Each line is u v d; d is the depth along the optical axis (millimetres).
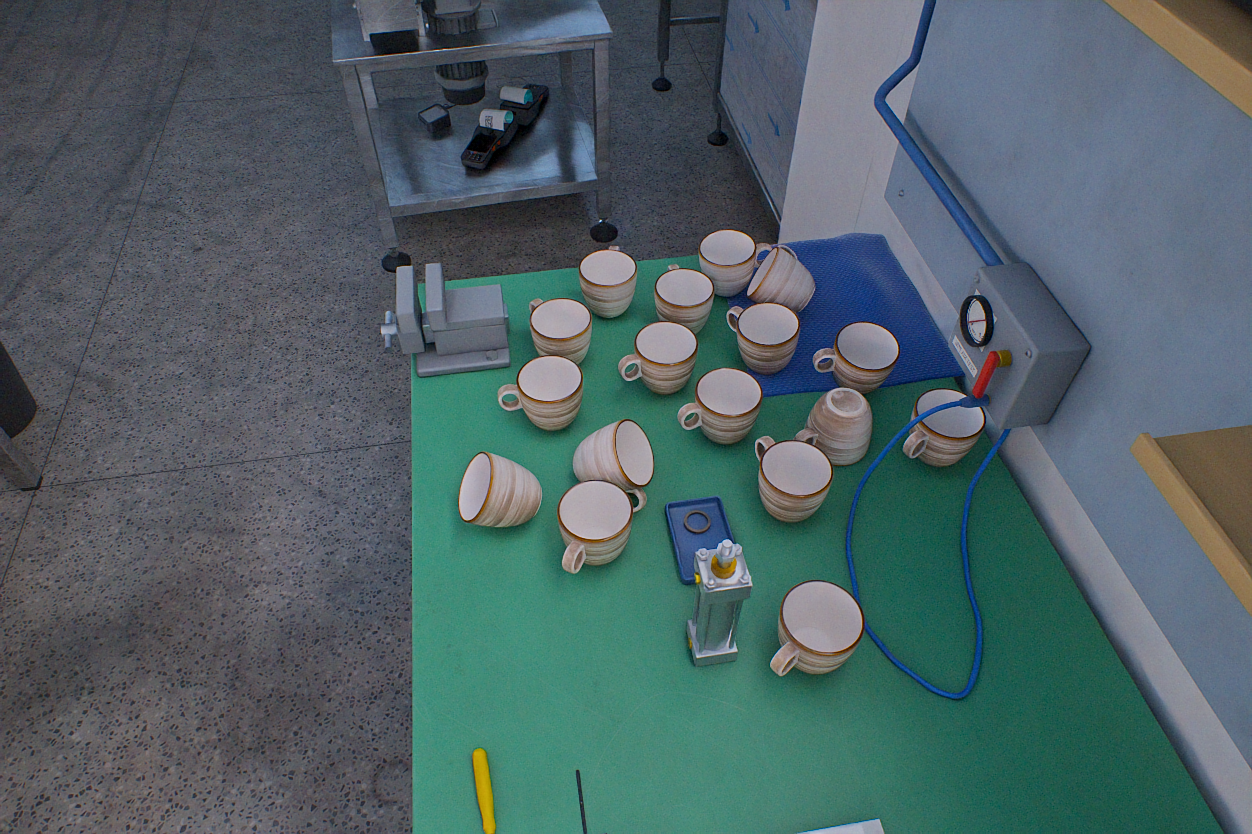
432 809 818
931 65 1111
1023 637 937
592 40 2274
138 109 3275
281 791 1621
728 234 1289
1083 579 1002
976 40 1004
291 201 2884
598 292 1219
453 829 806
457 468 1090
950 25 1055
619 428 1054
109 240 2738
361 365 2371
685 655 922
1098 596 979
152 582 1917
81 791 1622
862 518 1041
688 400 1169
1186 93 714
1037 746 859
